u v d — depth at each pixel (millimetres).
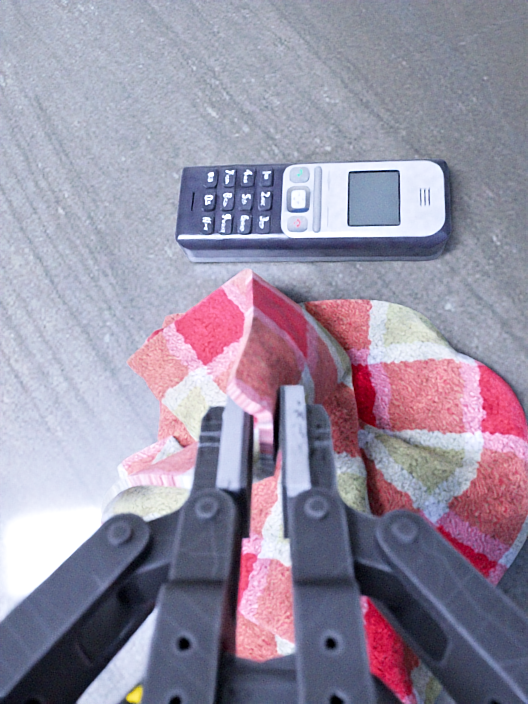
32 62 348
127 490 221
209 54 331
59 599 103
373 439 235
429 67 307
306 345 191
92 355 290
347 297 279
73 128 330
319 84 314
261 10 334
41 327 298
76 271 304
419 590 103
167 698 85
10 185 326
